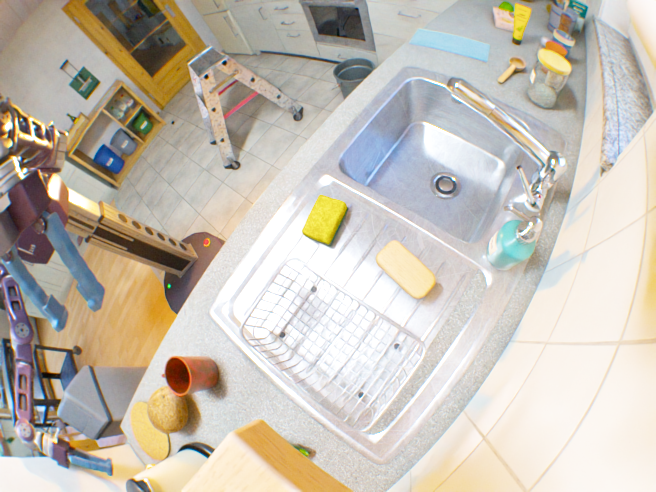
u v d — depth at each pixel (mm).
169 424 415
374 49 1546
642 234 144
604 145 265
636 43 215
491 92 552
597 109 365
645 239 136
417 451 377
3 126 82
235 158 1926
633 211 171
